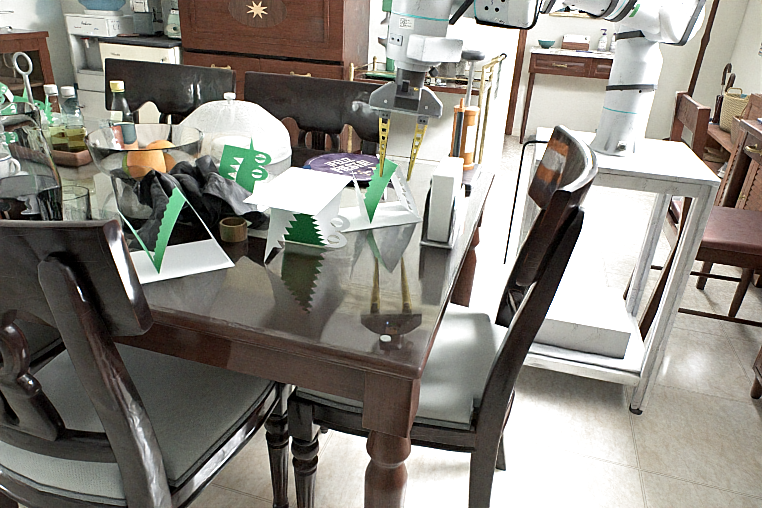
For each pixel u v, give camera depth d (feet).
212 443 3.065
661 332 5.236
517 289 4.089
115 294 2.054
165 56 10.035
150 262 2.834
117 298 2.066
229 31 9.720
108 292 2.045
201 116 4.433
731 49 14.566
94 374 2.168
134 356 3.490
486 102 10.200
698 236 4.770
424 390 3.420
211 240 3.114
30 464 2.797
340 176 3.104
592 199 11.817
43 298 2.055
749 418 5.684
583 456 5.089
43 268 1.916
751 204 8.643
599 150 5.178
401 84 3.111
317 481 4.676
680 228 6.117
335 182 3.013
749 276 7.232
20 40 9.760
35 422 2.489
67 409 3.062
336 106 5.353
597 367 5.587
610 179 4.777
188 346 2.690
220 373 3.434
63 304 1.979
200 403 3.193
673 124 6.748
